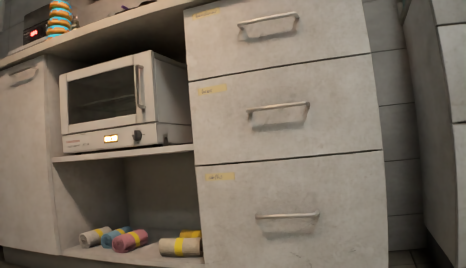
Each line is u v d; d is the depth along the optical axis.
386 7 1.218
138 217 1.591
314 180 0.854
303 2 0.869
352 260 0.812
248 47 0.923
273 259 0.887
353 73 0.822
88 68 1.180
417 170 1.172
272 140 0.896
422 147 1.103
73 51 1.261
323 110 0.849
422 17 0.839
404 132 1.194
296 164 0.872
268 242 0.894
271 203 0.893
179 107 1.225
